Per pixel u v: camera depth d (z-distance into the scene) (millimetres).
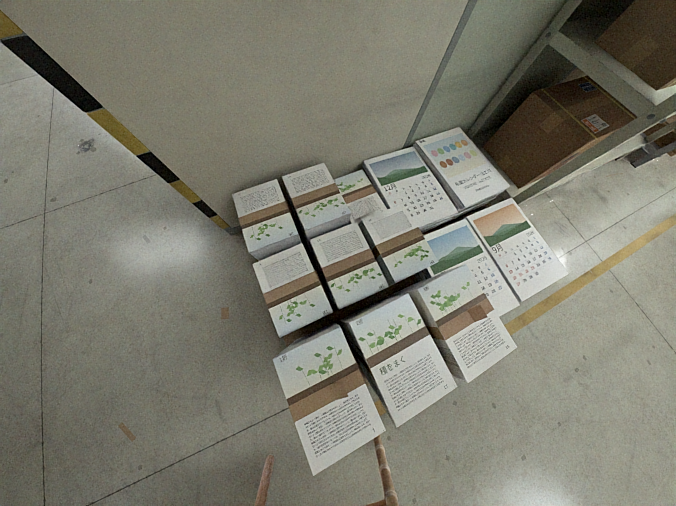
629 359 823
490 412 746
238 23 333
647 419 749
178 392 732
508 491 666
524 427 732
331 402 379
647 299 917
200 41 333
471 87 713
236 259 909
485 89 753
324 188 650
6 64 1319
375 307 512
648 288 936
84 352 759
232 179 649
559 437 723
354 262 574
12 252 877
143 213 966
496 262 719
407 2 403
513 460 697
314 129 610
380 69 518
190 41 328
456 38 516
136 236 926
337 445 356
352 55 458
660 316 891
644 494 669
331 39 412
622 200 1111
